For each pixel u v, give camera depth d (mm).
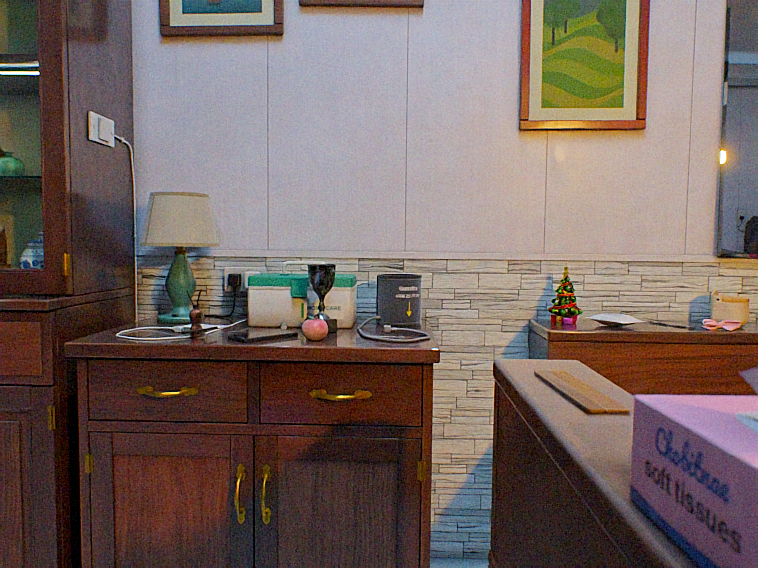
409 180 1713
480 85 1689
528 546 608
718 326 1538
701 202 1691
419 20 1683
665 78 1672
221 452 1301
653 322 1651
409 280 1549
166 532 1324
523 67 1663
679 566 291
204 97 1717
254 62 1705
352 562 1315
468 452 1759
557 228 1709
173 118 1723
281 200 1729
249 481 1303
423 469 1287
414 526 1298
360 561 1314
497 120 1694
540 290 1720
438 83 1693
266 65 1705
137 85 1720
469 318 1732
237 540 1313
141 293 1759
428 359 1242
